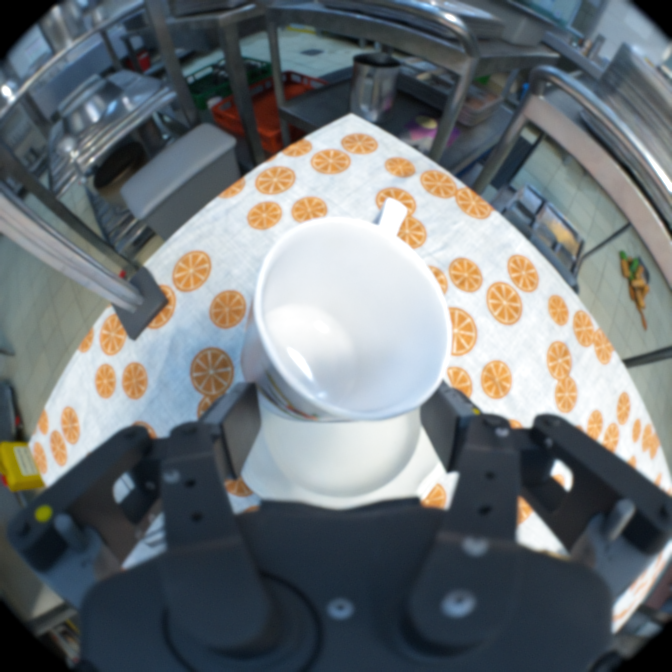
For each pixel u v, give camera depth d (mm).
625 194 210
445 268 278
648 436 235
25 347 929
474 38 186
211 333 253
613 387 254
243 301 261
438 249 283
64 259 134
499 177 1264
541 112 233
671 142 105
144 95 567
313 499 197
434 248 283
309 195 293
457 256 282
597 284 1154
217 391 240
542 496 57
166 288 262
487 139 638
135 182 626
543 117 237
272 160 306
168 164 640
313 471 218
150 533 179
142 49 1280
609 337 1081
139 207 604
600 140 234
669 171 142
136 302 238
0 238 1131
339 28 302
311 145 314
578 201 1306
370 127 328
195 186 703
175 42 529
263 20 515
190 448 59
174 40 518
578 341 266
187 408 235
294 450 223
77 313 1002
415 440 215
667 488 205
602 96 163
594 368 259
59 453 205
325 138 319
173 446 59
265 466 201
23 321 965
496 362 256
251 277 267
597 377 256
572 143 232
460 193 305
